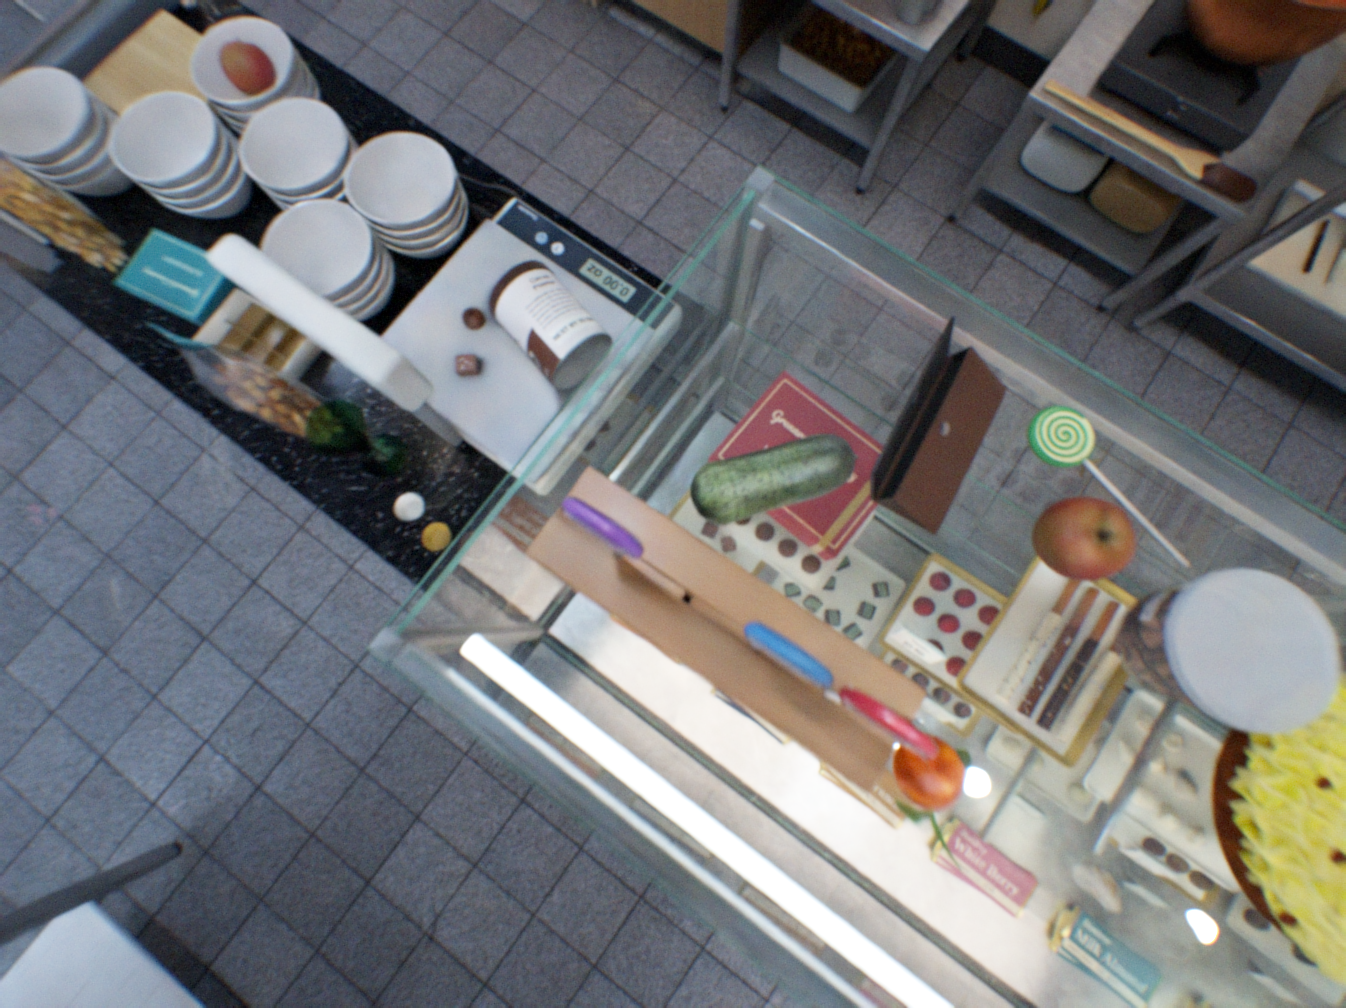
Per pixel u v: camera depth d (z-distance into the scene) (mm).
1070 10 1730
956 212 1819
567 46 2006
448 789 1559
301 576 1669
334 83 960
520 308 693
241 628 1642
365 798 1556
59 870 1528
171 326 880
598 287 817
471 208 888
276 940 1493
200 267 871
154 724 1595
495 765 1569
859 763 418
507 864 1523
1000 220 1868
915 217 1872
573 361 707
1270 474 1705
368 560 1676
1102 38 1445
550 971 1476
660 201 1890
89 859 1534
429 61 1999
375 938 1493
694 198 1891
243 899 1512
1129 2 1465
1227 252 1575
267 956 1487
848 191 1892
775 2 1894
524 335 701
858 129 1749
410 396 508
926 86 1968
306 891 1514
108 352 1804
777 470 459
